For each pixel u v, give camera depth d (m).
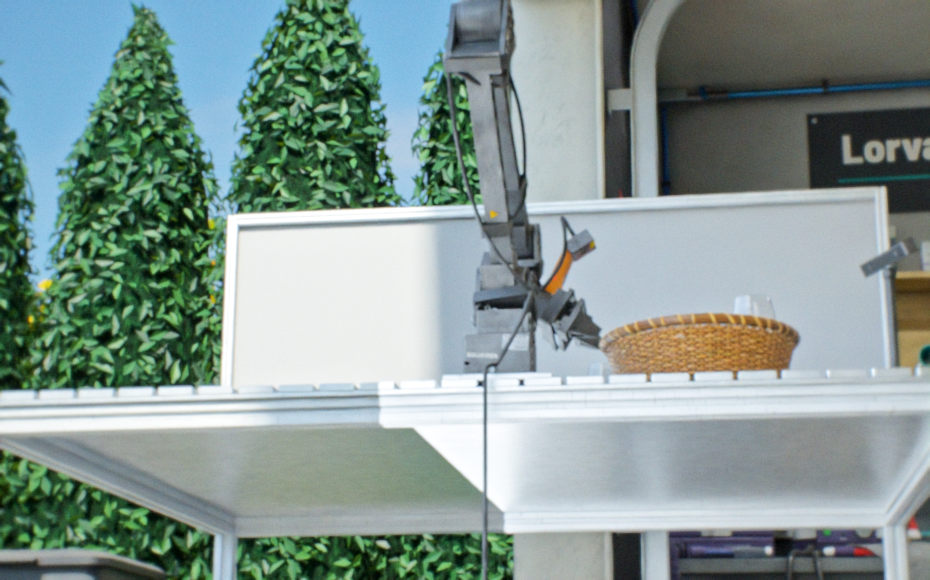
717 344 2.391
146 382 7.251
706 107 5.710
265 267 3.808
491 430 2.614
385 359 3.712
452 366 3.685
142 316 7.342
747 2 4.987
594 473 3.026
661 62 5.421
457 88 7.479
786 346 2.456
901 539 3.409
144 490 3.062
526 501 3.380
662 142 5.665
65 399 2.410
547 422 2.340
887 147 5.569
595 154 3.868
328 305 3.763
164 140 7.719
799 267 3.631
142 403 2.402
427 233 3.773
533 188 3.871
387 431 2.624
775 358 2.430
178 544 6.991
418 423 2.360
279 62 7.646
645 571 3.711
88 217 7.563
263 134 7.568
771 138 5.645
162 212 7.564
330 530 3.582
